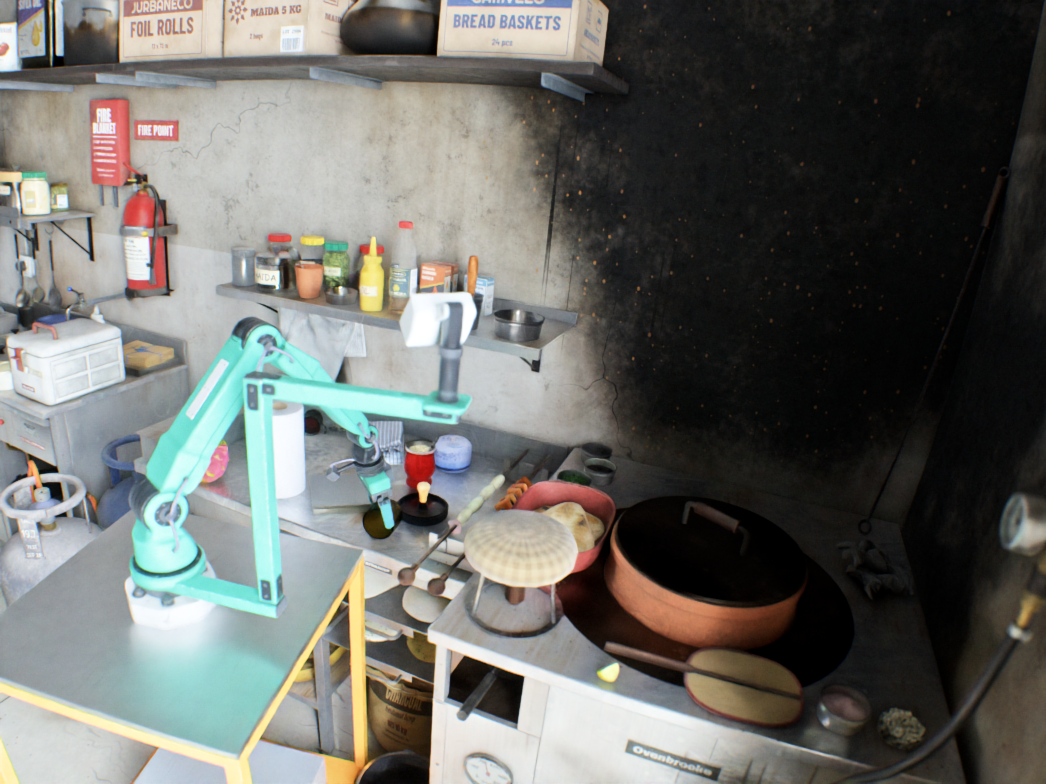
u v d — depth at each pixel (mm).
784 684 1033
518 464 1964
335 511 1604
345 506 1610
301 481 1672
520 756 1140
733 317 1635
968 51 1266
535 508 1525
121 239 2369
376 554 1472
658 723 1005
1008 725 813
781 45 1410
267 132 1986
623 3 1509
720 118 1510
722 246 1596
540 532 1123
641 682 1030
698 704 988
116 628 1082
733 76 1470
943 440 1447
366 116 1846
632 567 1189
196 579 1117
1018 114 1264
